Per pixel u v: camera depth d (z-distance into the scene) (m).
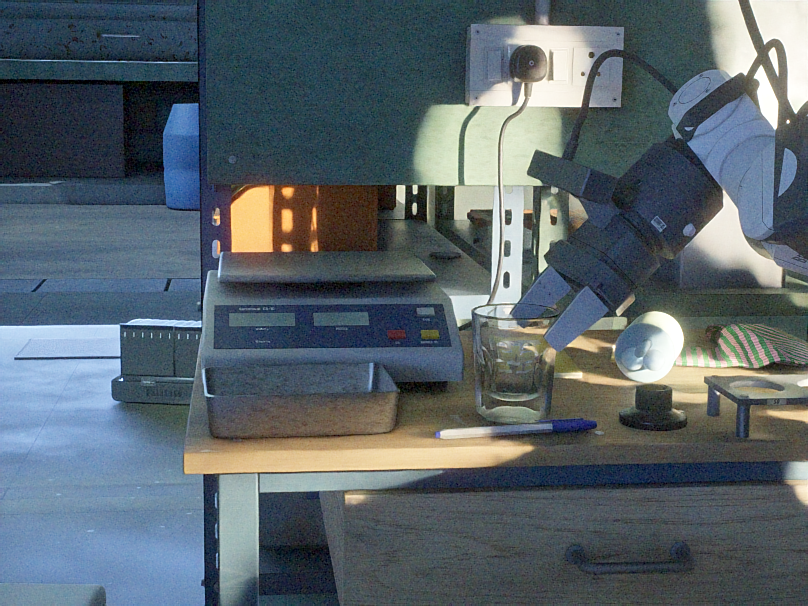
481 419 1.220
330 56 1.575
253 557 1.141
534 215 1.681
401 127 1.599
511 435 1.167
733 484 1.188
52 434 4.108
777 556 1.199
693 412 1.257
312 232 1.984
